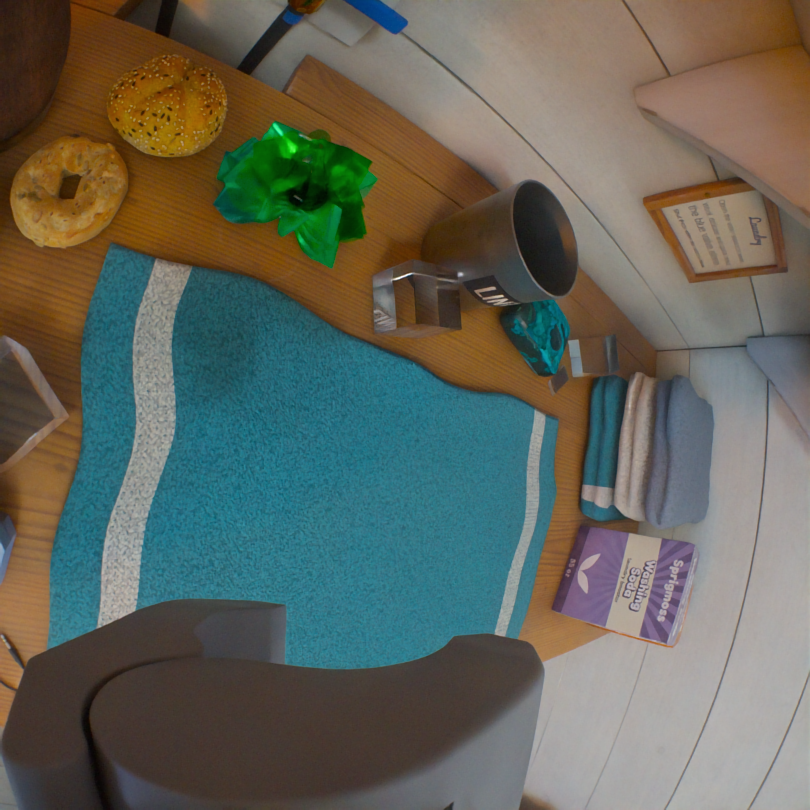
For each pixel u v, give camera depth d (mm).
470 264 400
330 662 374
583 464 691
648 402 623
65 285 238
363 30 304
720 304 666
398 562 429
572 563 660
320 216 342
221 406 316
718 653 658
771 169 206
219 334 314
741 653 619
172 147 259
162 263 279
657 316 795
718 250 512
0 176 190
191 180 294
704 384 852
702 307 700
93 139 235
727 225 453
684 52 248
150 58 251
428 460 453
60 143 202
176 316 291
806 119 178
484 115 417
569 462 658
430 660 79
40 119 195
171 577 285
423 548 451
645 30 244
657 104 291
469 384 502
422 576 450
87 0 195
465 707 58
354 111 393
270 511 342
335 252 363
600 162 442
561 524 648
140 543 272
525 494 571
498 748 56
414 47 336
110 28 219
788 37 172
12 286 210
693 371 879
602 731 783
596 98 347
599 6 238
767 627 597
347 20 293
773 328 667
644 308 779
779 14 156
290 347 353
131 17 277
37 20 108
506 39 305
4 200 196
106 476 256
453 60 346
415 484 443
